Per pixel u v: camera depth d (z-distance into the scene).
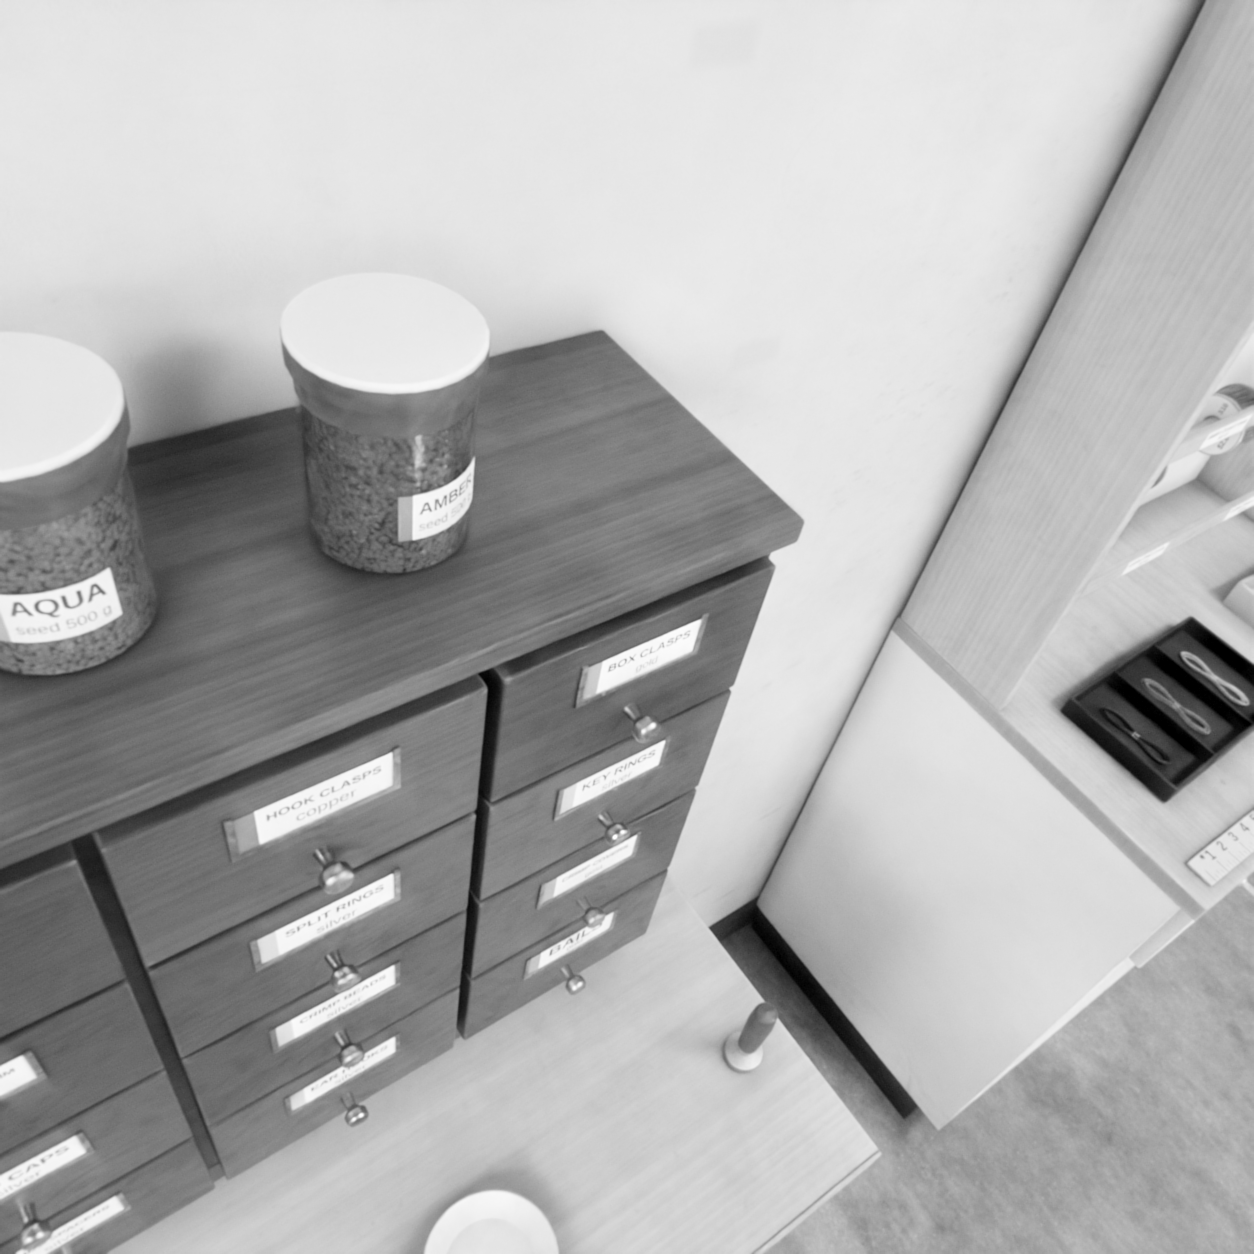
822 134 0.783
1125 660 1.479
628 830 0.779
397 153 0.599
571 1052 1.035
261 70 0.527
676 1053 1.051
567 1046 1.038
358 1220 0.913
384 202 0.615
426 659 0.555
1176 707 1.465
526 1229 0.922
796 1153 1.007
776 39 0.699
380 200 0.612
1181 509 1.787
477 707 0.591
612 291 0.767
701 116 0.706
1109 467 1.164
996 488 1.294
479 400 0.704
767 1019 0.983
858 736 1.672
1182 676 1.498
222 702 0.518
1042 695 1.451
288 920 0.628
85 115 0.496
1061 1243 1.864
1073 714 1.420
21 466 0.423
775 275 0.859
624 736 0.723
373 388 0.493
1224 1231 1.922
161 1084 0.674
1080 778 1.366
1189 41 0.954
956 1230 1.850
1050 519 1.248
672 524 0.654
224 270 0.586
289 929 0.635
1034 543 1.278
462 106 0.602
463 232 0.659
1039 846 1.444
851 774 1.720
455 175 0.629
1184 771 1.397
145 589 0.527
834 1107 1.041
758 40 0.691
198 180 0.546
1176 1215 1.927
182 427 0.637
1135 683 1.490
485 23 0.577
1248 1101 2.093
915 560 1.421
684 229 0.767
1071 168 1.004
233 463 0.627
